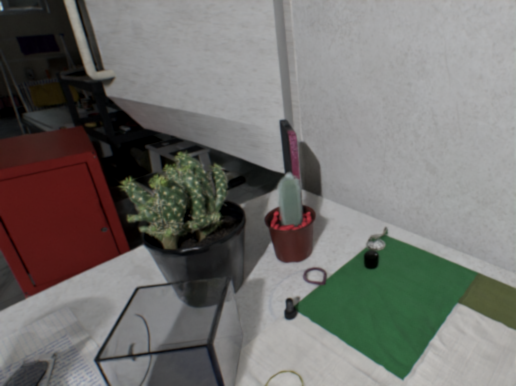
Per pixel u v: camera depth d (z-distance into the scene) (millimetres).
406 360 337
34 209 1439
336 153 612
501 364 335
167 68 668
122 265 455
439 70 451
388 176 562
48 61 4875
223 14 594
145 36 654
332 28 524
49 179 1439
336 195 651
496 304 402
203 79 656
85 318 378
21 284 1493
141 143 2847
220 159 3244
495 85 417
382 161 558
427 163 511
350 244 501
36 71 4801
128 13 645
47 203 1462
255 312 389
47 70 4790
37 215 1453
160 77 682
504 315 388
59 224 1514
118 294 410
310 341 354
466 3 404
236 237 377
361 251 485
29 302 396
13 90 4662
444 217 527
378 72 505
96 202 1556
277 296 410
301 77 597
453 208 512
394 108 510
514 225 466
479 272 451
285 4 558
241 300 404
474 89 433
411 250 489
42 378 315
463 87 440
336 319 380
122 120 2709
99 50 714
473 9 402
